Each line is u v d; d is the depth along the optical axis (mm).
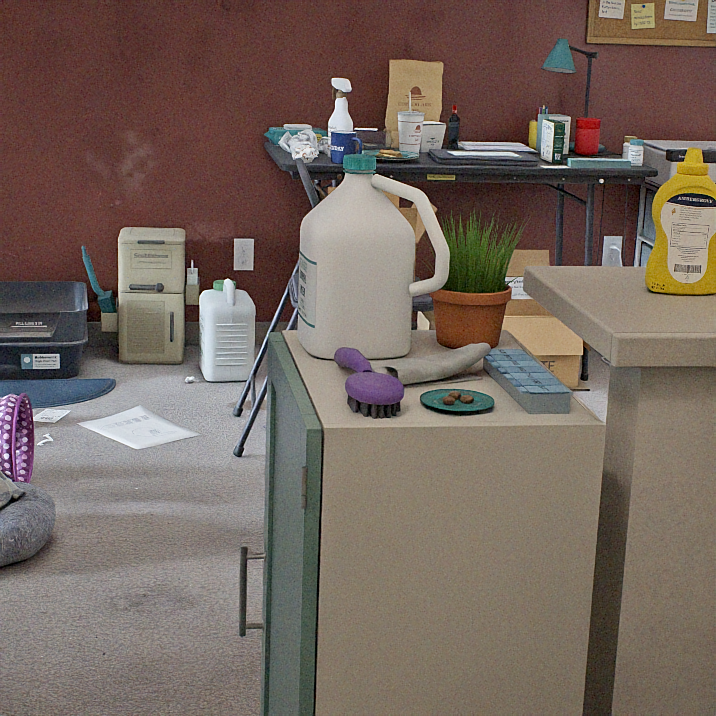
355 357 1814
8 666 2842
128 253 4911
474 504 1715
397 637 1743
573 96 5283
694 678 1865
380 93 5175
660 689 1862
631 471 1783
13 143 5028
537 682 1787
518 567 1744
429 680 1764
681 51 5301
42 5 4928
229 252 5237
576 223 5405
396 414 1716
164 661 2886
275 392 2064
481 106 5241
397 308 1946
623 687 1853
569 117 5023
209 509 3700
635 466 1778
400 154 4687
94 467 3976
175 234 4982
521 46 5208
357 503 1692
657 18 5246
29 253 5130
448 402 1747
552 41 5221
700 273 1938
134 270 4928
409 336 1975
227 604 3154
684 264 1935
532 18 5189
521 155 4787
